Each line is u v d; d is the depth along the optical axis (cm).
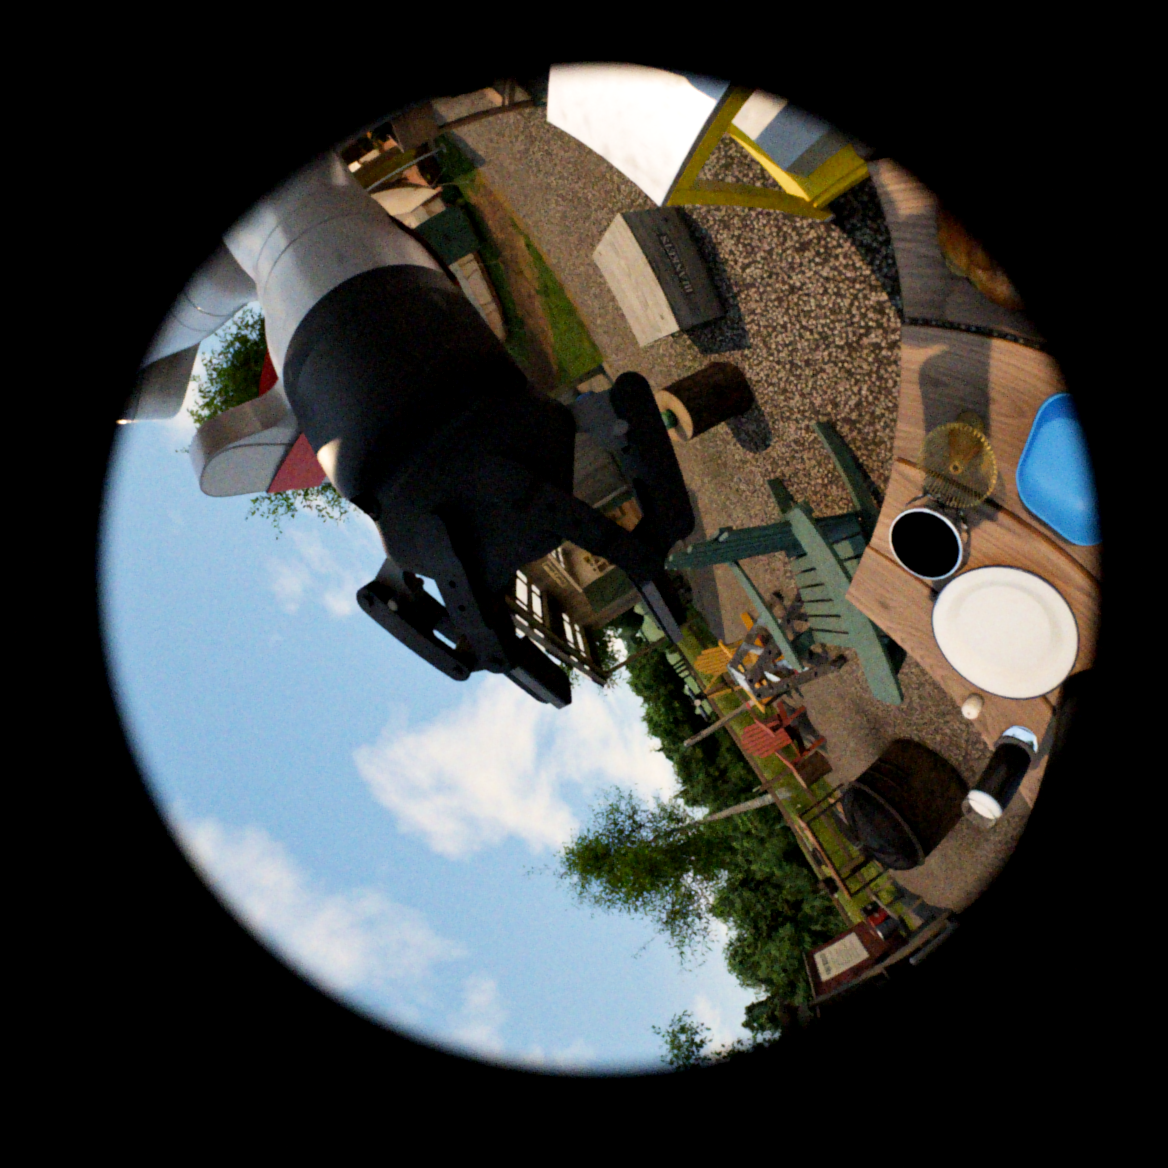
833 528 69.5
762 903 1203.9
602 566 806.4
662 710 3420.0
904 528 14.5
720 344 84.7
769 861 1355.4
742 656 176.3
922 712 56.3
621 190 35.3
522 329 316.4
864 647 48.3
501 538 7.3
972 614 9.2
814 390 61.4
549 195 50.6
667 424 105.4
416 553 6.9
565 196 48.5
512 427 6.2
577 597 569.1
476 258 177.9
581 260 96.8
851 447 61.4
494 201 67.6
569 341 219.9
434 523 6.0
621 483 443.3
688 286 58.5
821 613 88.6
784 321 50.4
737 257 41.2
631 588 503.0
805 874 1039.0
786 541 83.9
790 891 968.2
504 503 6.2
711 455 161.3
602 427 7.2
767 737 263.0
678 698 3533.7
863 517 57.3
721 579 295.0
